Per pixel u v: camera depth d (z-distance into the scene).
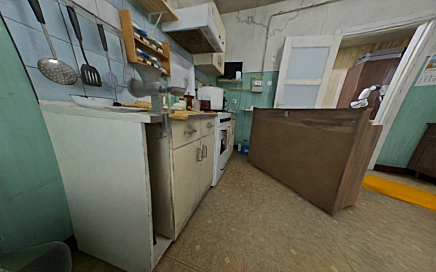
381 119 2.097
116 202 0.626
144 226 0.601
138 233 0.624
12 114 0.578
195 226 0.967
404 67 1.937
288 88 2.157
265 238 0.911
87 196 0.685
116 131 0.524
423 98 1.923
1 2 0.550
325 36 1.961
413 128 2.006
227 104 2.728
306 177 1.315
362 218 1.176
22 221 0.640
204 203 1.196
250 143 2.103
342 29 1.982
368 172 2.116
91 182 0.650
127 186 0.578
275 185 1.554
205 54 1.676
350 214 1.205
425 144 1.944
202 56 1.694
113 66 0.857
